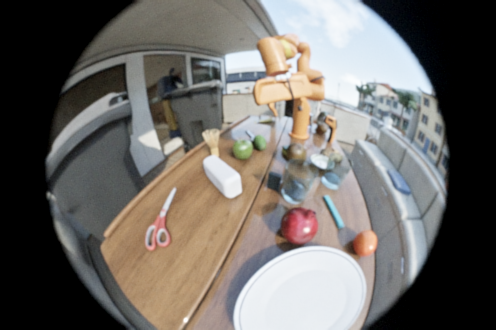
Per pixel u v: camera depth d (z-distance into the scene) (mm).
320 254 169
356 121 1932
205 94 1412
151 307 69
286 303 108
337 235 212
